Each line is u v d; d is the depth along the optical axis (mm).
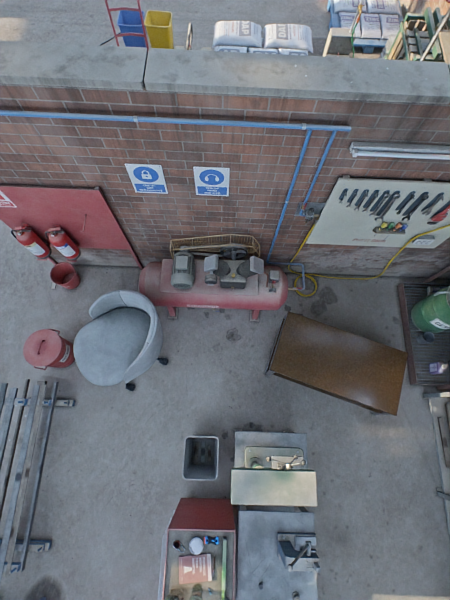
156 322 2785
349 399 3421
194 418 3475
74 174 2391
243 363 3664
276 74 1712
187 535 2339
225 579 2266
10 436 3375
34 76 1663
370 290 3970
